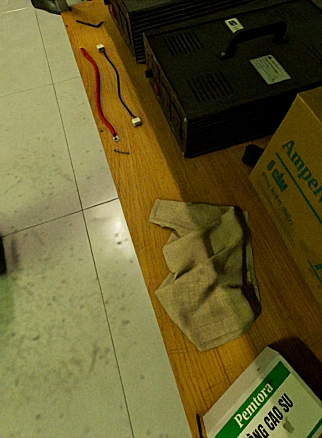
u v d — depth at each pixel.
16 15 1.003
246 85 0.353
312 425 0.236
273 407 0.243
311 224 0.279
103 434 0.423
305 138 0.247
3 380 0.462
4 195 0.637
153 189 0.401
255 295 0.323
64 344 0.483
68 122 0.741
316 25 0.409
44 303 0.518
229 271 0.323
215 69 0.371
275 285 0.330
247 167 0.414
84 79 0.525
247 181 0.402
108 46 0.573
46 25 0.967
